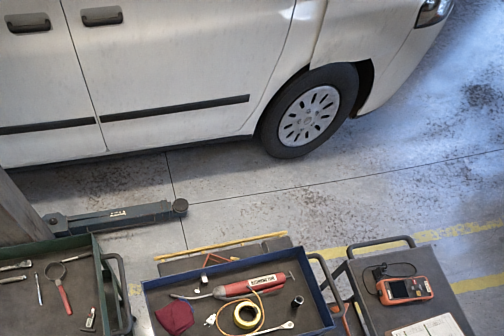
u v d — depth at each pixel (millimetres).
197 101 1809
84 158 2049
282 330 1284
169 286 1334
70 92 1624
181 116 1888
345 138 2520
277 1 1476
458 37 2843
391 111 2604
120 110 1765
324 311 1266
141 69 1588
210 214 2291
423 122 2571
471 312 2095
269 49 1633
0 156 1909
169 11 1420
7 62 1463
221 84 1744
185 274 1292
